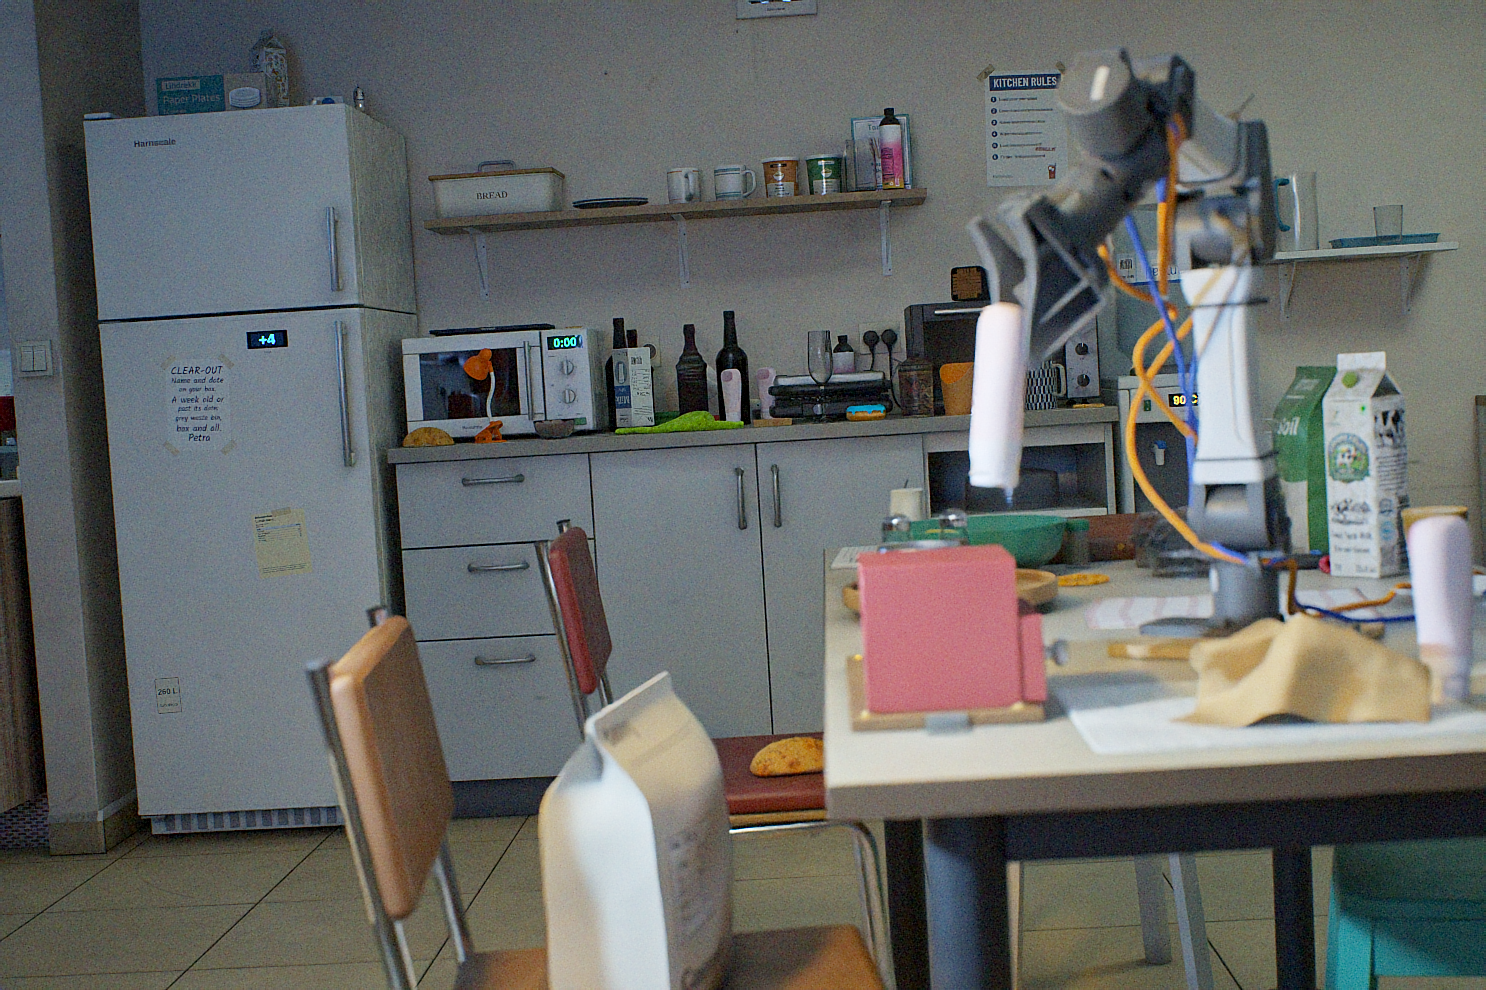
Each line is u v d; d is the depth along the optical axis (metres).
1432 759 1.336
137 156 4.502
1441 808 1.425
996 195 5.124
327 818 4.658
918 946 3.056
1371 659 1.453
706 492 4.607
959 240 5.135
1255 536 1.796
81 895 4.197
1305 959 3.034
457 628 4.651
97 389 4.735
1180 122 1.534
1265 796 1.342
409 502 4.634
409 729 1.716
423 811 1.684
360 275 4.542
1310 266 5.106
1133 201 1.537
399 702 1.694
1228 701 1.484
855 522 4.599
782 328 5.167
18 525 4.579
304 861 4.396
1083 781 1.345
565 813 1.622
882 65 5.111
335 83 5.166
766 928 3.648
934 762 1.403
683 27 5.123
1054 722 1.529
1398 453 2.325
